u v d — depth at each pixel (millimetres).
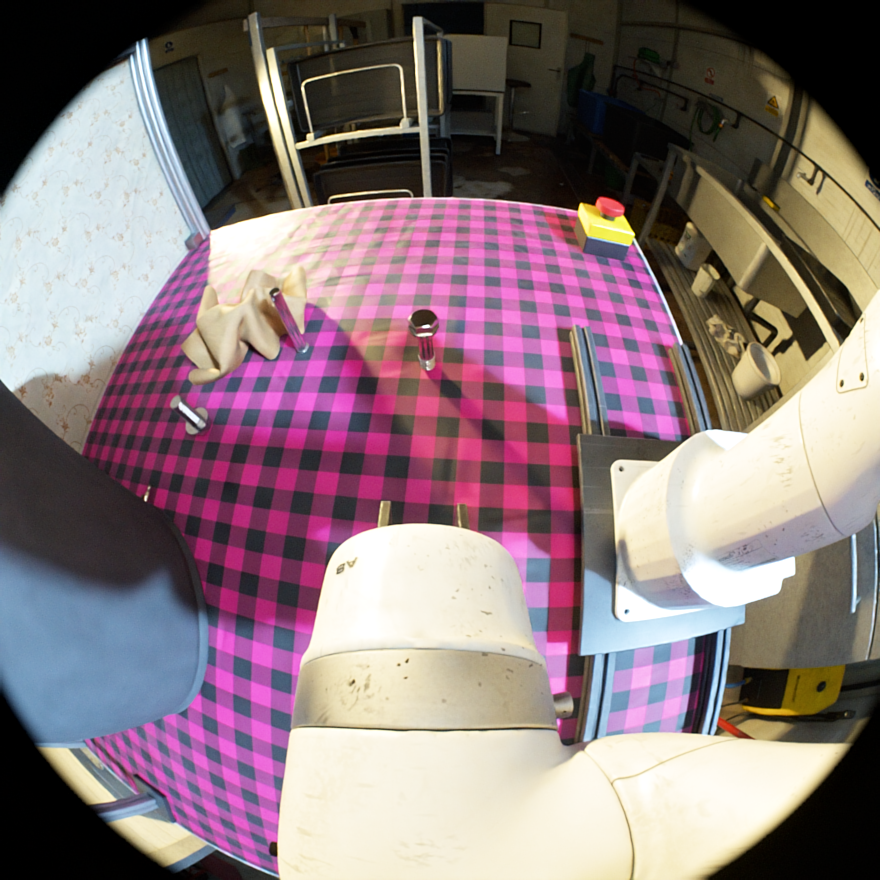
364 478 300
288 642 241
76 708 58
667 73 1106
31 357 190
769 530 112
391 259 422
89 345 312
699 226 1082
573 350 345
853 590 264
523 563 267
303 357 357
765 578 153
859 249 369
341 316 380
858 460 55
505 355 350
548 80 2199
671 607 200
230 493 295
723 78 564
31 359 191
